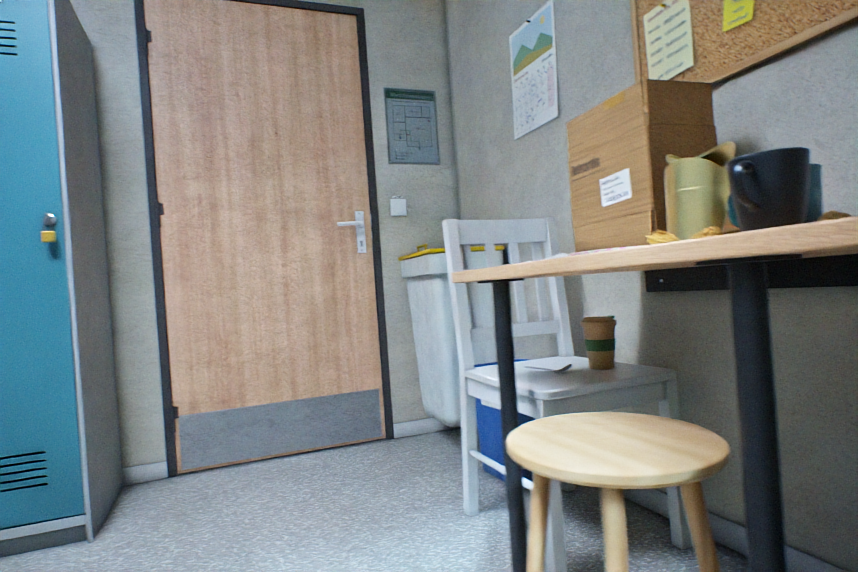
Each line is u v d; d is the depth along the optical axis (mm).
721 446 755
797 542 1172
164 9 2222
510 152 2182
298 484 1997
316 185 2431
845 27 1015
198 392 2239
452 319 2161
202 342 2249
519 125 2095
